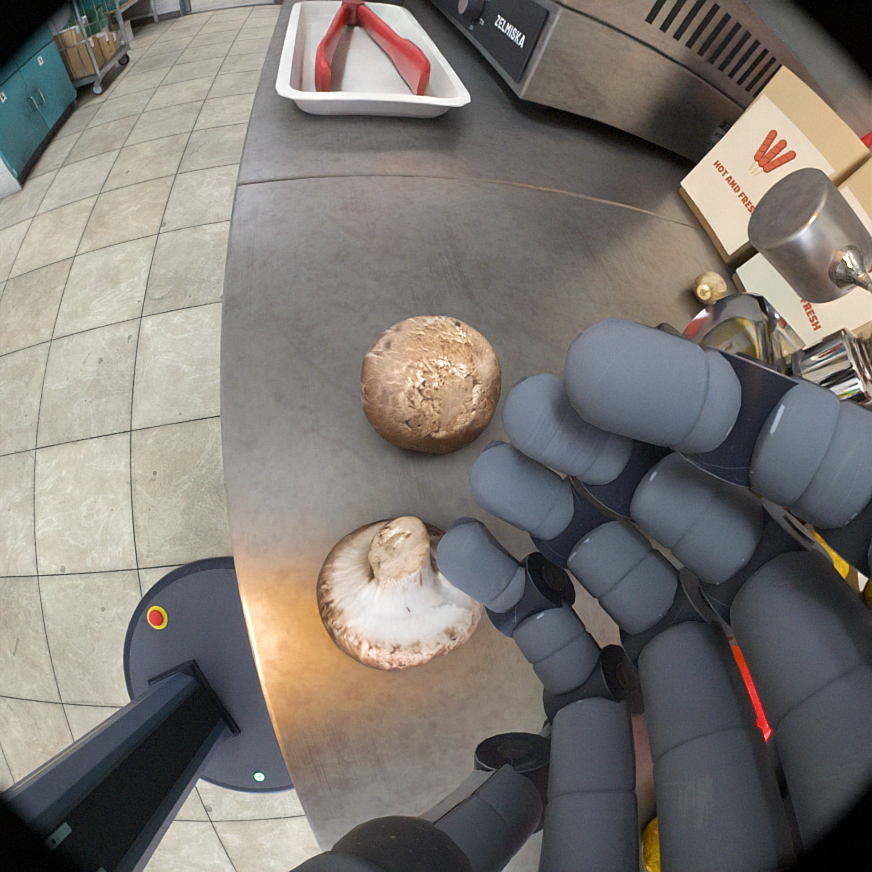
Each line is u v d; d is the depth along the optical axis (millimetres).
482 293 158
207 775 464
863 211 109
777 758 124
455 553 66
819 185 72
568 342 161
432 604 90
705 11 113
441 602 91
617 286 183
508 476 62
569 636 59
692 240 230
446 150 188
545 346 157
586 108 217
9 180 836
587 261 183
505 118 219
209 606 577
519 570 67
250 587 106
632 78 185
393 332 106
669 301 193
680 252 217
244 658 564
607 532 58
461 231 167
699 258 224
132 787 225
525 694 114
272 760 510
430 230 163
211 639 559
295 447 122
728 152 189
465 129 201
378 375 103
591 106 215
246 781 480
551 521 62
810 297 102
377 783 94
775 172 160
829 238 77
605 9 131
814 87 140
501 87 241
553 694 58
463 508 129
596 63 175
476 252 165
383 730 101
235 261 136
